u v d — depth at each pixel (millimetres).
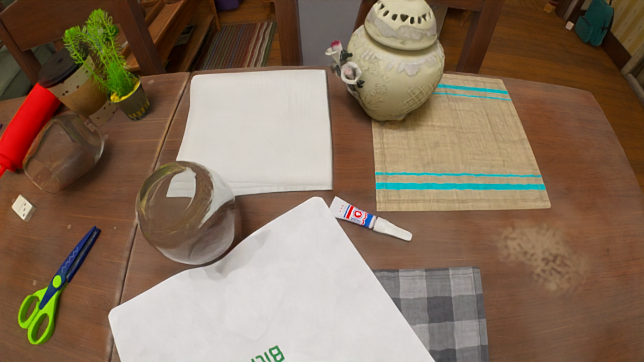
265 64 1537
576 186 306
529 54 1639
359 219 281
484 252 272
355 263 269
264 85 356
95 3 373
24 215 283
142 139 350
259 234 266
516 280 255
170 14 1099
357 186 312
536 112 368
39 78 268
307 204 288
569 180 311
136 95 335
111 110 370
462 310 244
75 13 379
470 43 450
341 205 291
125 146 345
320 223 284
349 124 354
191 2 1283
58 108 394
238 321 243
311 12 814
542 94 387
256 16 1815
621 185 305
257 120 349
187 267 269
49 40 410
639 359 195
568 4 1845
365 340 234
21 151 314
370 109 332
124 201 305
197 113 352
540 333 227
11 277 249
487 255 270
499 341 227
